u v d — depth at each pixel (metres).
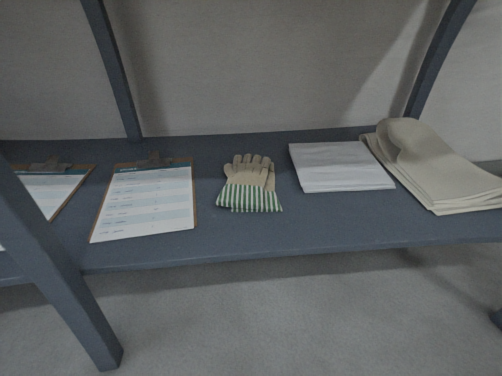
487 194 0.682
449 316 0.796
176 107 0.990
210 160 0.871
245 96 0.992
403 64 0.990
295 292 0.845
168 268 0.916
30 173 0.803
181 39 0.871
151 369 0.688
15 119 0.971
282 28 0.882
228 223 0.645
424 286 0.865
